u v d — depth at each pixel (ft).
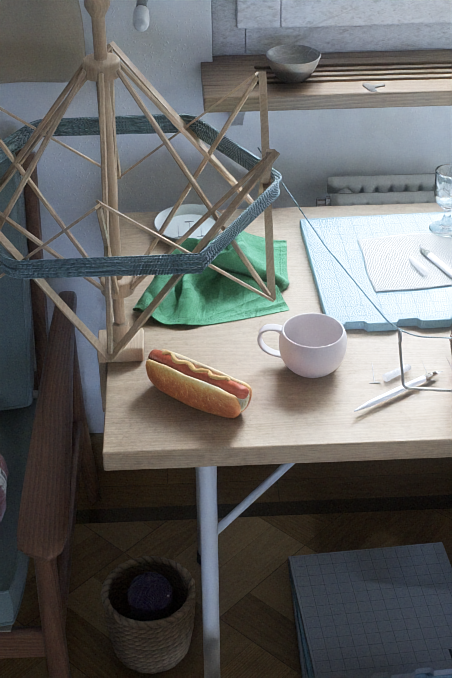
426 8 6.644
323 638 6.964
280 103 6.389
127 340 4.477
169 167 7.120
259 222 6.317
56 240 7.367
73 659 7.028
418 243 6.022
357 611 7.129
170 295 5.687
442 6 6.642
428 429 4.916
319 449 4.858
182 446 4.842
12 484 6.246
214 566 5.629
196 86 6.834
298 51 6.582
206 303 5.681
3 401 6.716
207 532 5.492
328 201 6.933
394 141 7.095
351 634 6.985
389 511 8.022
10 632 5.749
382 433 4.898
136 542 7.806
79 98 6.841
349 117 6.992
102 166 4.517
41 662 7.012
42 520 5.299
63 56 6.486
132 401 5.084
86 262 4.388
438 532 7.857
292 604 7.360
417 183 7.032
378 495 8.150
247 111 6.410
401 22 6.684
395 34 6.798
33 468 5.591
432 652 6.873
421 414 4.996
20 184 4.654
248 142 7.052
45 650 5.788
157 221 6.237
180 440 4.872
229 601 7.385
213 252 4.484
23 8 6.324
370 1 6.606
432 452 4.898
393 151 7.132
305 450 4.858
